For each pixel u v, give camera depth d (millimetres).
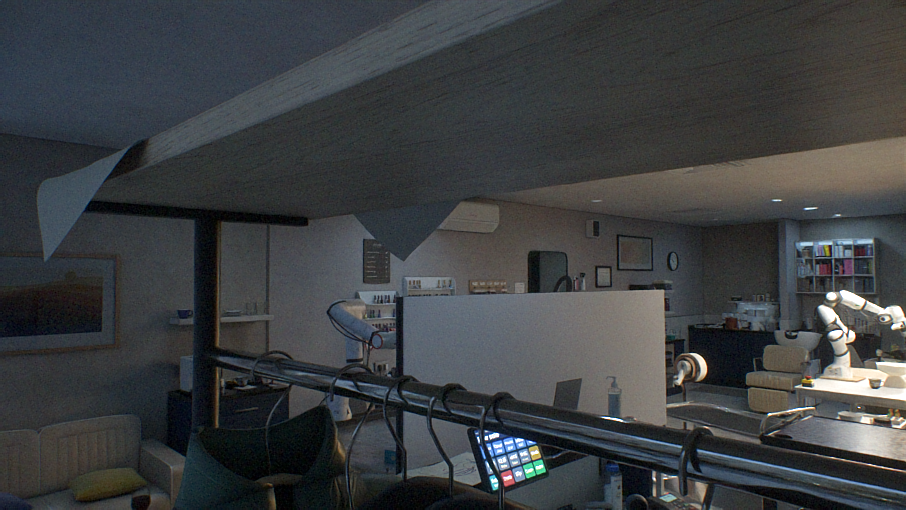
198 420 768
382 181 559
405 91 293
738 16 212
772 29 223
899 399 4276
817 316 9040
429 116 338
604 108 324
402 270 5876
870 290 8547
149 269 4294
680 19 214
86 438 3844
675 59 253
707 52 245
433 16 243
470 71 265
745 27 221
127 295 4193
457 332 2206
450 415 445
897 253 8549
